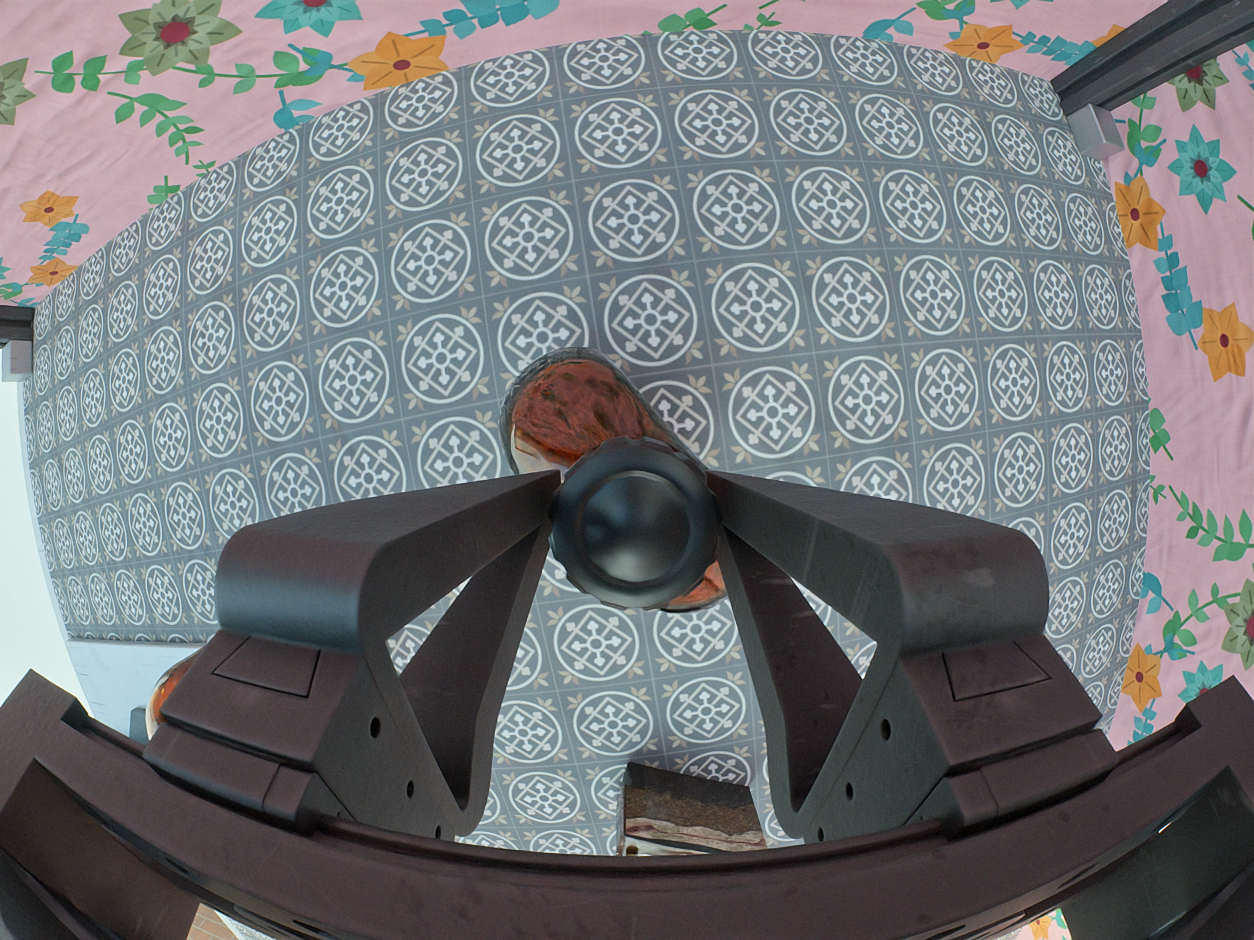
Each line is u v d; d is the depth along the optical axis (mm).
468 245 283
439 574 56
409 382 294
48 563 312
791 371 295
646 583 92
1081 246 280
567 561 91
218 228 275
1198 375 231
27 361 273
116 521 306
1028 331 291
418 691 71
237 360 290
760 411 298
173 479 301
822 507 64
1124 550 315
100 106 130
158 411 293
